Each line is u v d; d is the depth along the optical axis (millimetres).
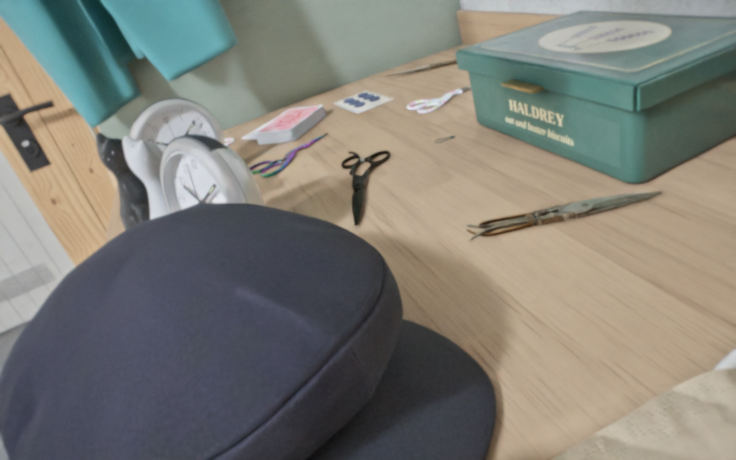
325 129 658
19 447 196
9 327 2324
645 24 422
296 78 811
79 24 620
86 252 1279
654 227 312
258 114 812
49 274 2303
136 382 184
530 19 694
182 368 180
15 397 210
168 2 602
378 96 714
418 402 217
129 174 483
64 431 187
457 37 888
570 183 386
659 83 313
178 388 176
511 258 326
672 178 354
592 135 372
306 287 203
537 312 278
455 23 875
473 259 336
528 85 405
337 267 220
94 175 1208
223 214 269
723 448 172
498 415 227
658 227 311
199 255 224
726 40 337
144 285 215
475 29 834
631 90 312
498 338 269
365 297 207
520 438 214
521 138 466
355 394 188
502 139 490
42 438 191
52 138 1137
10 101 1071
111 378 192
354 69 842
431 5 845
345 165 521
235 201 356
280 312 188
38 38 589
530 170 421
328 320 189
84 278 239
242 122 807
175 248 235
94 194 1227
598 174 387
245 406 168
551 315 273
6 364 234
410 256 358
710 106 350
